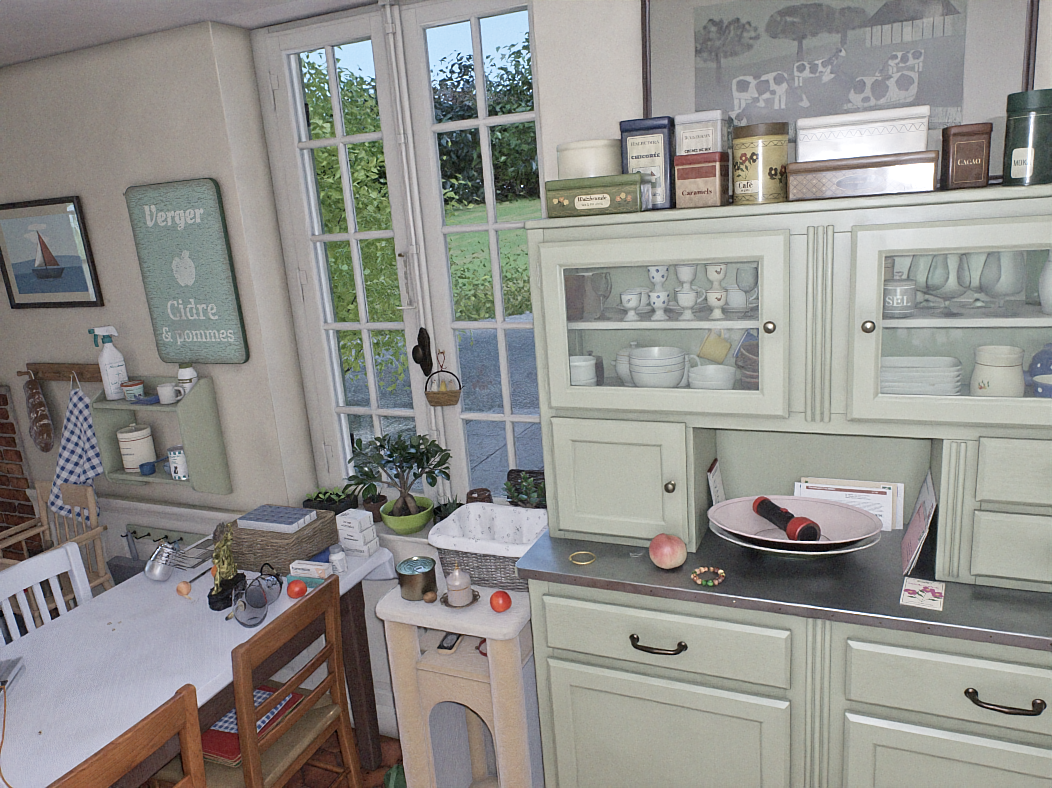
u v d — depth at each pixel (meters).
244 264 2.536
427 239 2.409
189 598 2.290
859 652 1.539
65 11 2.139
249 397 2.678
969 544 1.564
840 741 1.626
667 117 1.740
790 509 1.884
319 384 2.732
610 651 1.776
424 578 2.048
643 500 1.816
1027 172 1.410
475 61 2.207
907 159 1.446
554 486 1.920
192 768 1.728
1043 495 1.468
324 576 2.283
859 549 1.660
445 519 2.207
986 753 1.488
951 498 1.551
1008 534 1.510
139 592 2.362
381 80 2.334
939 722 1.532
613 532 1.862
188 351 2.713
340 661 2.248
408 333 2.526
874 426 1.580
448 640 2.144
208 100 2.426
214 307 2.609
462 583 1.987
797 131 1.617
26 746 1.682
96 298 2.834
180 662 1.962
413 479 2.481
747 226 1.581
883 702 1.545
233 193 2.480
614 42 1.890
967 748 1.501
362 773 2.617
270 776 1.999
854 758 1.601
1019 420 1.453
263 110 2.550
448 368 2.499
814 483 1.937
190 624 2.147
